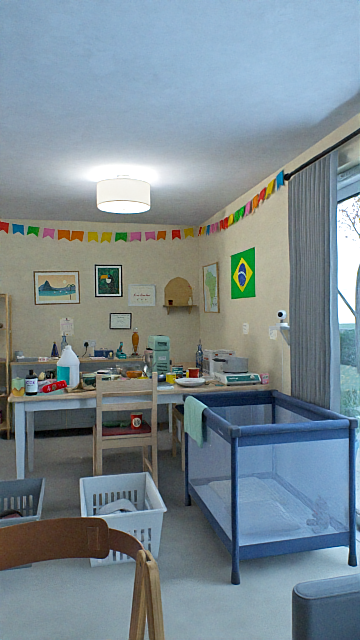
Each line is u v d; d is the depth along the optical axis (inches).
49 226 203.13
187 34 69.33
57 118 98.42
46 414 186.55
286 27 67.86
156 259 214.43
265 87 85.79
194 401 111.44
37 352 202.46
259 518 93.63
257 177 142.34
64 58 75.49
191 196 164.51
